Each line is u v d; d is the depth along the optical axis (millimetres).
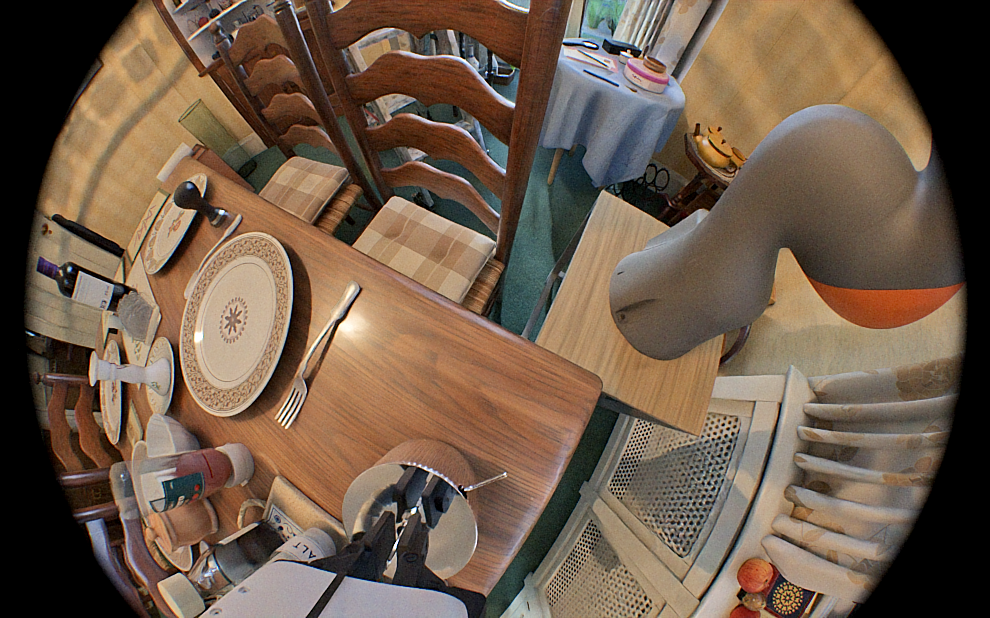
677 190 1163
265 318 232
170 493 75
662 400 381
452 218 1150
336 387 225
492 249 557
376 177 511
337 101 1287
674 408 377
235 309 232
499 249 540
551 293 1061
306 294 251
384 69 267
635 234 472
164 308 233
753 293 205
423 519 140
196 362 203
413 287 259
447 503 142
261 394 216
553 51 167
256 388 198
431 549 132
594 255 453
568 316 418
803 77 287
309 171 593
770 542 184
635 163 796
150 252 243
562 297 427
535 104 224
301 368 213
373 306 250
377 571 89
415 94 301
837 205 76
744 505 264
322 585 51
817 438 215
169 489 76
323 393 222
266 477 189
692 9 418
